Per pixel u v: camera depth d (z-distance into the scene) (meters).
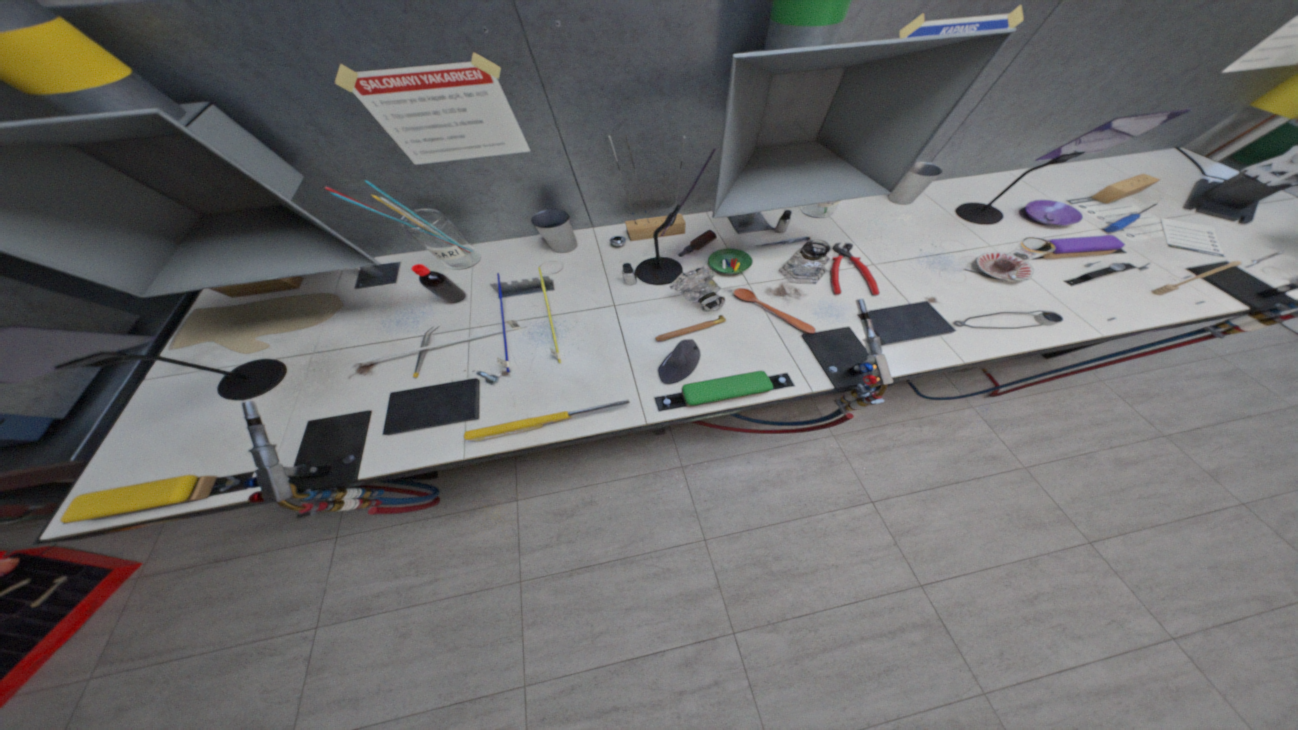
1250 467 1.176
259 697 0.902
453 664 0.931
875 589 1.006
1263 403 1.304
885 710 0.866
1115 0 0.563
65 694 0.912
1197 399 1.318
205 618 0.998
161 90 0.440
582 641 0.953
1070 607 0.974
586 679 0.909
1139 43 0.644
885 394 1.356
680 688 0.896
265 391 0.582
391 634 0.969
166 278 0.489
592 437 0.531
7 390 0.513
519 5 0.430
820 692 0.887
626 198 0.755
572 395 0.571
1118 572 1.017
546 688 0.901
